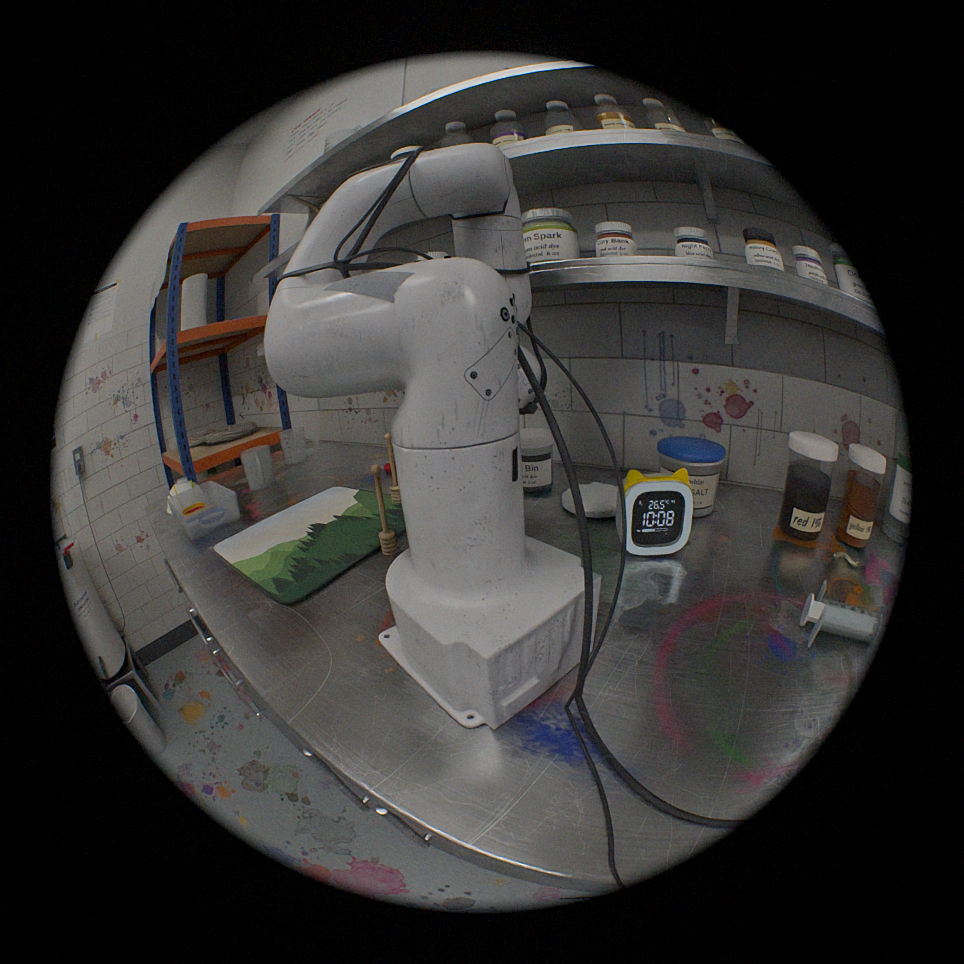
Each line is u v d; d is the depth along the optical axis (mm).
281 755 869
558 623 219
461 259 186
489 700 197
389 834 632
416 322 179
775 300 395
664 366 563
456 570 226
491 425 202
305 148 776
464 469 204
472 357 185
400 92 530
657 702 208
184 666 1175
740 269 292
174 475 1330
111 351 855
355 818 675
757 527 404
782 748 116
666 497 370
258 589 376
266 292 1109
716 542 392
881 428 311
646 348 569
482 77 298
